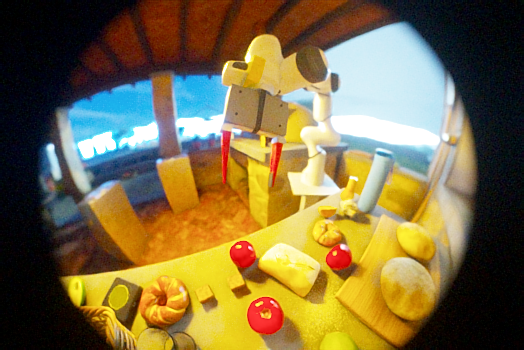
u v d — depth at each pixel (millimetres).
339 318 131
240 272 243
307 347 98
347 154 1426
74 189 1008
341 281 199
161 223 1489
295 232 349
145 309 113
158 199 2034
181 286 178
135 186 2525
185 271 230
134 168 3188
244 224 1564
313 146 714
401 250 202
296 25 954
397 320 73
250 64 191
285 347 104
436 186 435
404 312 65
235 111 207
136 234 1018
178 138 1942
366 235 300
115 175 2858
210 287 205
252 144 1274
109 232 650
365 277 179
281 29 1056
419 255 141
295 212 1548
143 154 3618
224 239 1338
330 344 77
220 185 2548
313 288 198
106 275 152
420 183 684
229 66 179
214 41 1191
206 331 124
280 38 1251
